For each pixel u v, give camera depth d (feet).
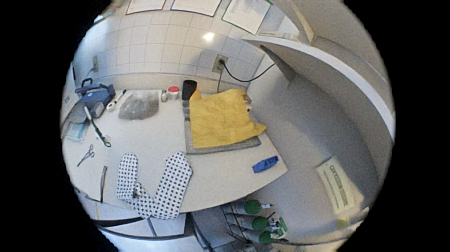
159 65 1.229
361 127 0.246
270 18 1.023
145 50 0.897
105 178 0.259
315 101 0.953
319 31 0.460
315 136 0.957
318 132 0.919
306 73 0.746
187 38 1.084
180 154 0.857
